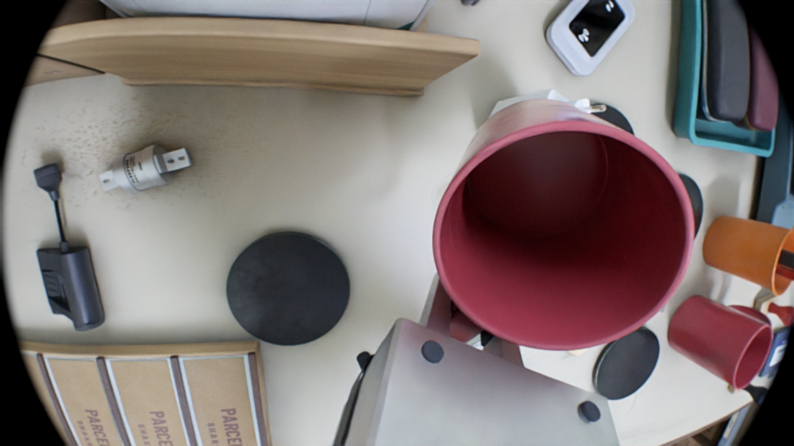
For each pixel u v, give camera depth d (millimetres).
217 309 281
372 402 80
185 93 242
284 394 310
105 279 256
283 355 302
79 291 233
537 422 85
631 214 143
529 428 83
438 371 87
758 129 330
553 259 176
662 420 447
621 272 134
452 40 155
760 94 307
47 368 234
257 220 273
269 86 246
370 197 289
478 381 89
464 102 288
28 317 245
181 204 258
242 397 275
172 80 227
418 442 70
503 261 174
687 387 444
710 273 402
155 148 228
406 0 164
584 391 100
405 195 295
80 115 228
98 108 230
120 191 246
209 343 276
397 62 179
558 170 186
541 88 300
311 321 292
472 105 290
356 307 307
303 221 281
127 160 221
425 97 281
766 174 373
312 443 328
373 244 298
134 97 234
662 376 423
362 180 284
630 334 378
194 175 256
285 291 282
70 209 239
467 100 289
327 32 143
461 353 94
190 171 255
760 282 322
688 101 314
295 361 305
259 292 278
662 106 333
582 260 163
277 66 194
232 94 250
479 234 183
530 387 94
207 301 278
